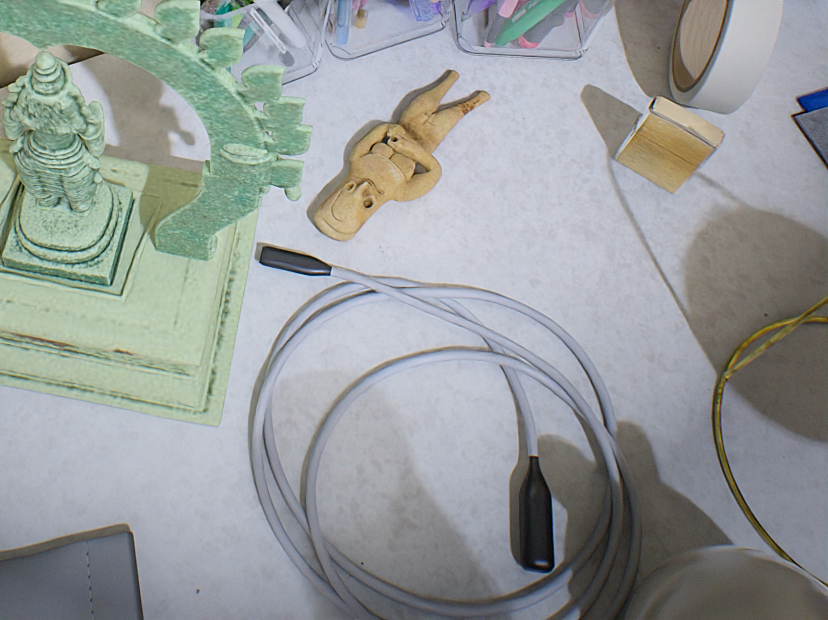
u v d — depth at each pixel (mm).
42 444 472
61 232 439
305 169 559
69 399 484
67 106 364
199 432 478
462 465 476
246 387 491
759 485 477
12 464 467
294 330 503
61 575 433
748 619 365
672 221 552
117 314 452
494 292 524
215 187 405
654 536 462
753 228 552
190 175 495
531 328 514
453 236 541
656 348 512
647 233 547
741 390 502
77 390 482
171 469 469
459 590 446
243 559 449
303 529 457
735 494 472
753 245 546
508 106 588
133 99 579
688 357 510
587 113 588
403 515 462
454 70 594
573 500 469
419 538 457
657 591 406
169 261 467
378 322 512
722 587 381
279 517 459
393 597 439
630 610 419
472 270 531
